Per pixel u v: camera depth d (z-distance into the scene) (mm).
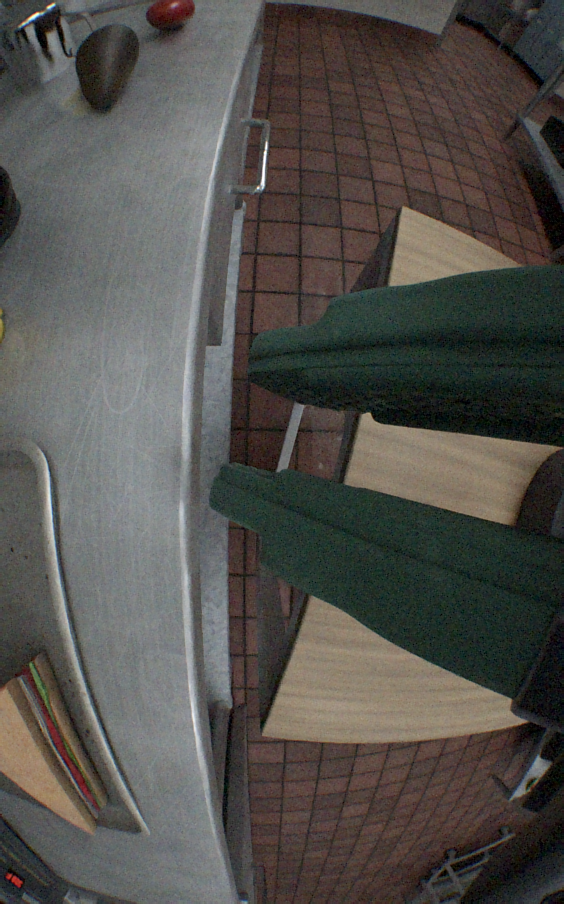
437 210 1165
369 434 240
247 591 1053
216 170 180
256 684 1041
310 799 1028
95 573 165
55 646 159
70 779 121
